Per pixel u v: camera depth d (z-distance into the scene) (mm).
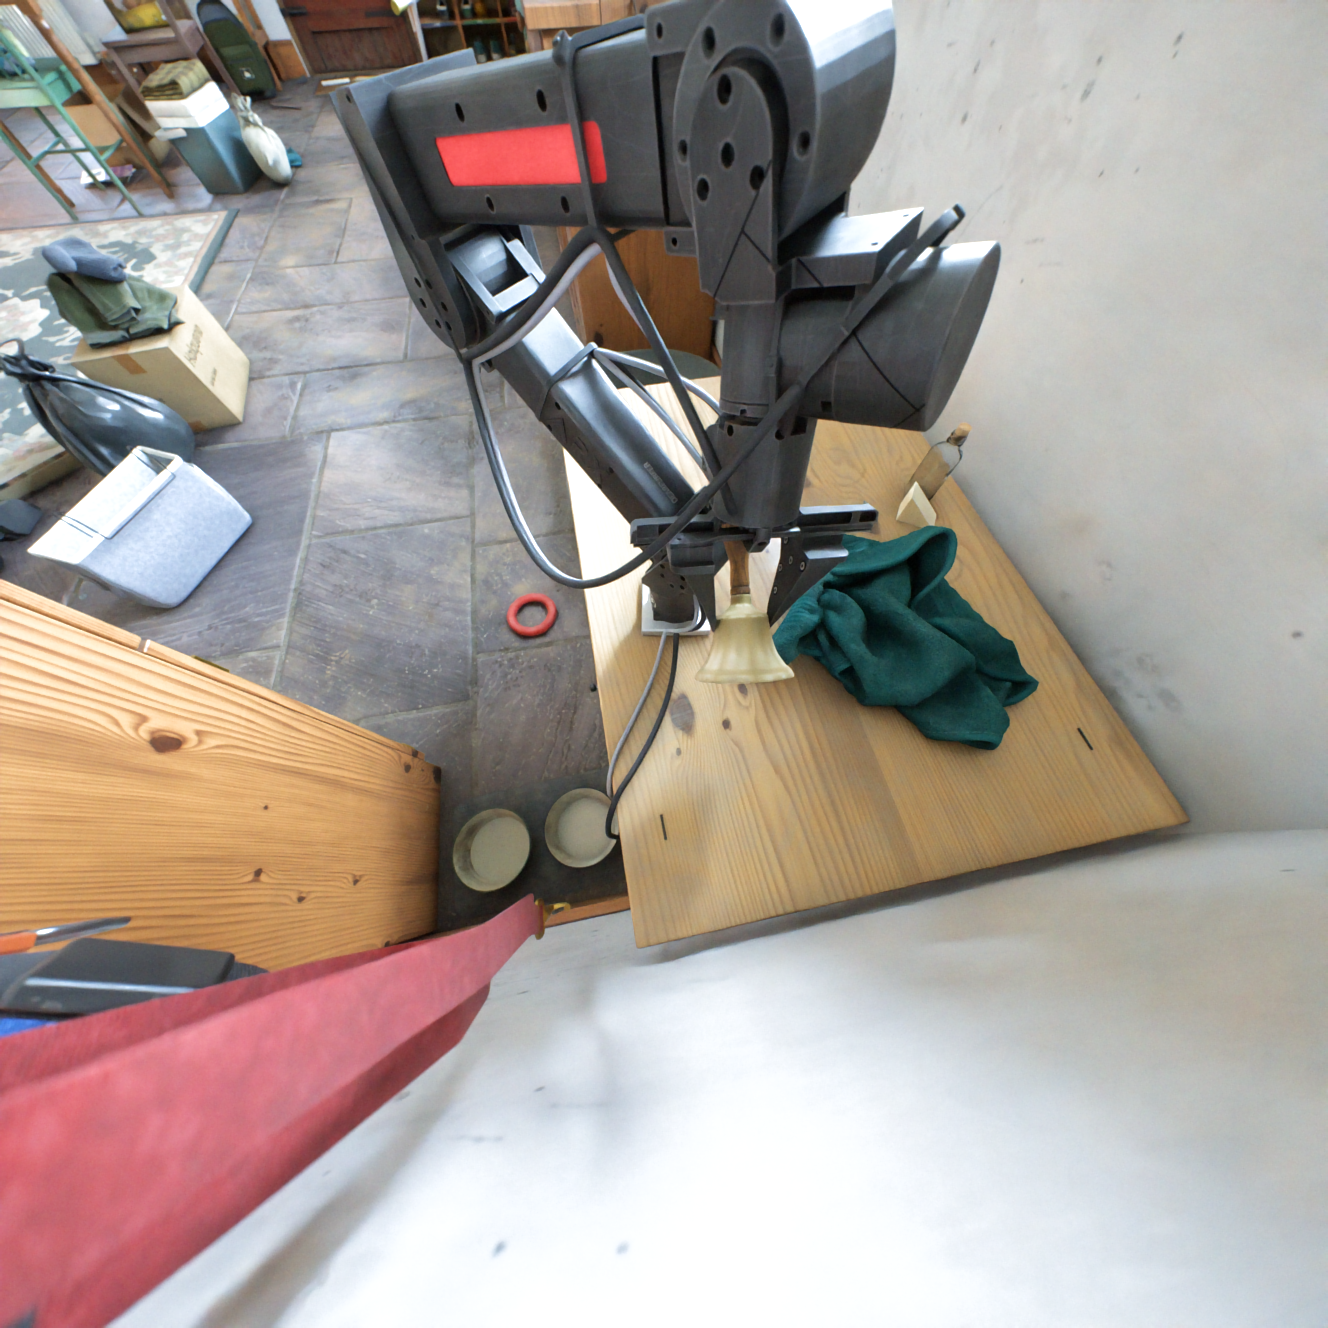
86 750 386
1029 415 493
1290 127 290
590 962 409
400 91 211
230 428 1606
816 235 174
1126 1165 95
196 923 449
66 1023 89
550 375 303
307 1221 133
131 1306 67
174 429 1384
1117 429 414
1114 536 432
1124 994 162
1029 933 245
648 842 390
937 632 404
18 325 1902
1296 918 194
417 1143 164
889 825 394
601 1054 206
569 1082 186
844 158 150
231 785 514
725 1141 129
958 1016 172
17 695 349
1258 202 308
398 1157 157
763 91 128
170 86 2187
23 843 337
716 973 294
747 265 163
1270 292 310
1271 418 320
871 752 424
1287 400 312
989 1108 120
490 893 926
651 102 153
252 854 524
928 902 363
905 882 374
